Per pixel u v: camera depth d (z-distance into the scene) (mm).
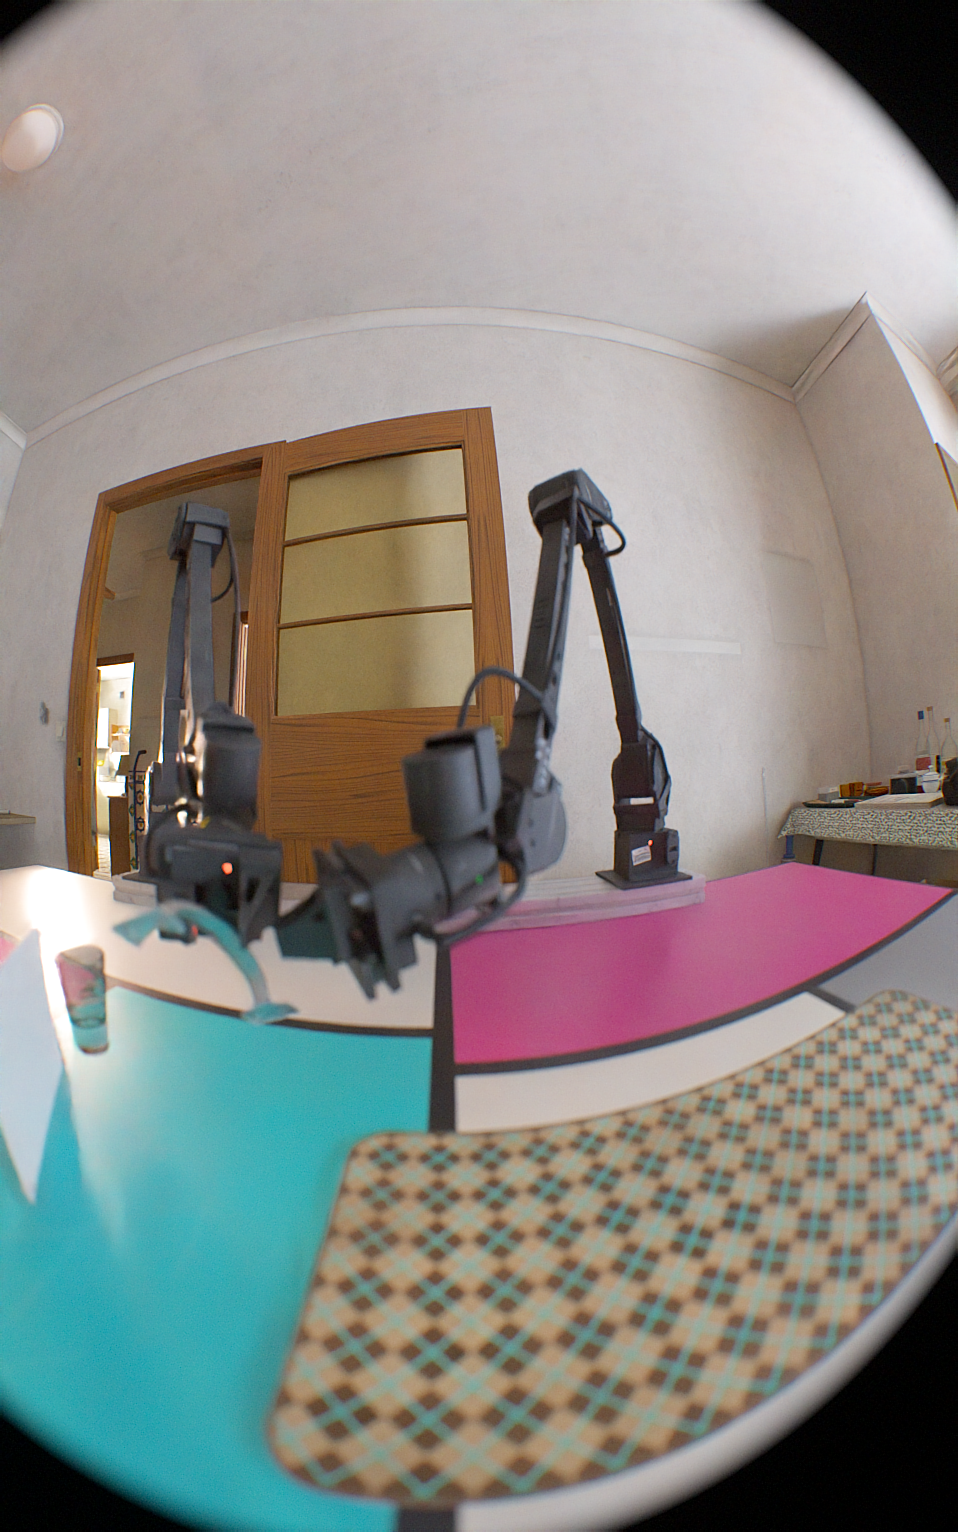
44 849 1567
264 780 1445
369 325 1684
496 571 1347
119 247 994
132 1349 52
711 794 1422
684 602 1492
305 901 287
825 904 438
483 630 1340
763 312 1153
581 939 567
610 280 1334
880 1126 85
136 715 3481
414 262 1384
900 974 196
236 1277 109
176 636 710
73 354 1416
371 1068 308
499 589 1340
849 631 1421
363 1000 432
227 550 3557
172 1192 151
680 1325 61
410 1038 355
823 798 1243
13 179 420
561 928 626
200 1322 79
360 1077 295
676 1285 82
